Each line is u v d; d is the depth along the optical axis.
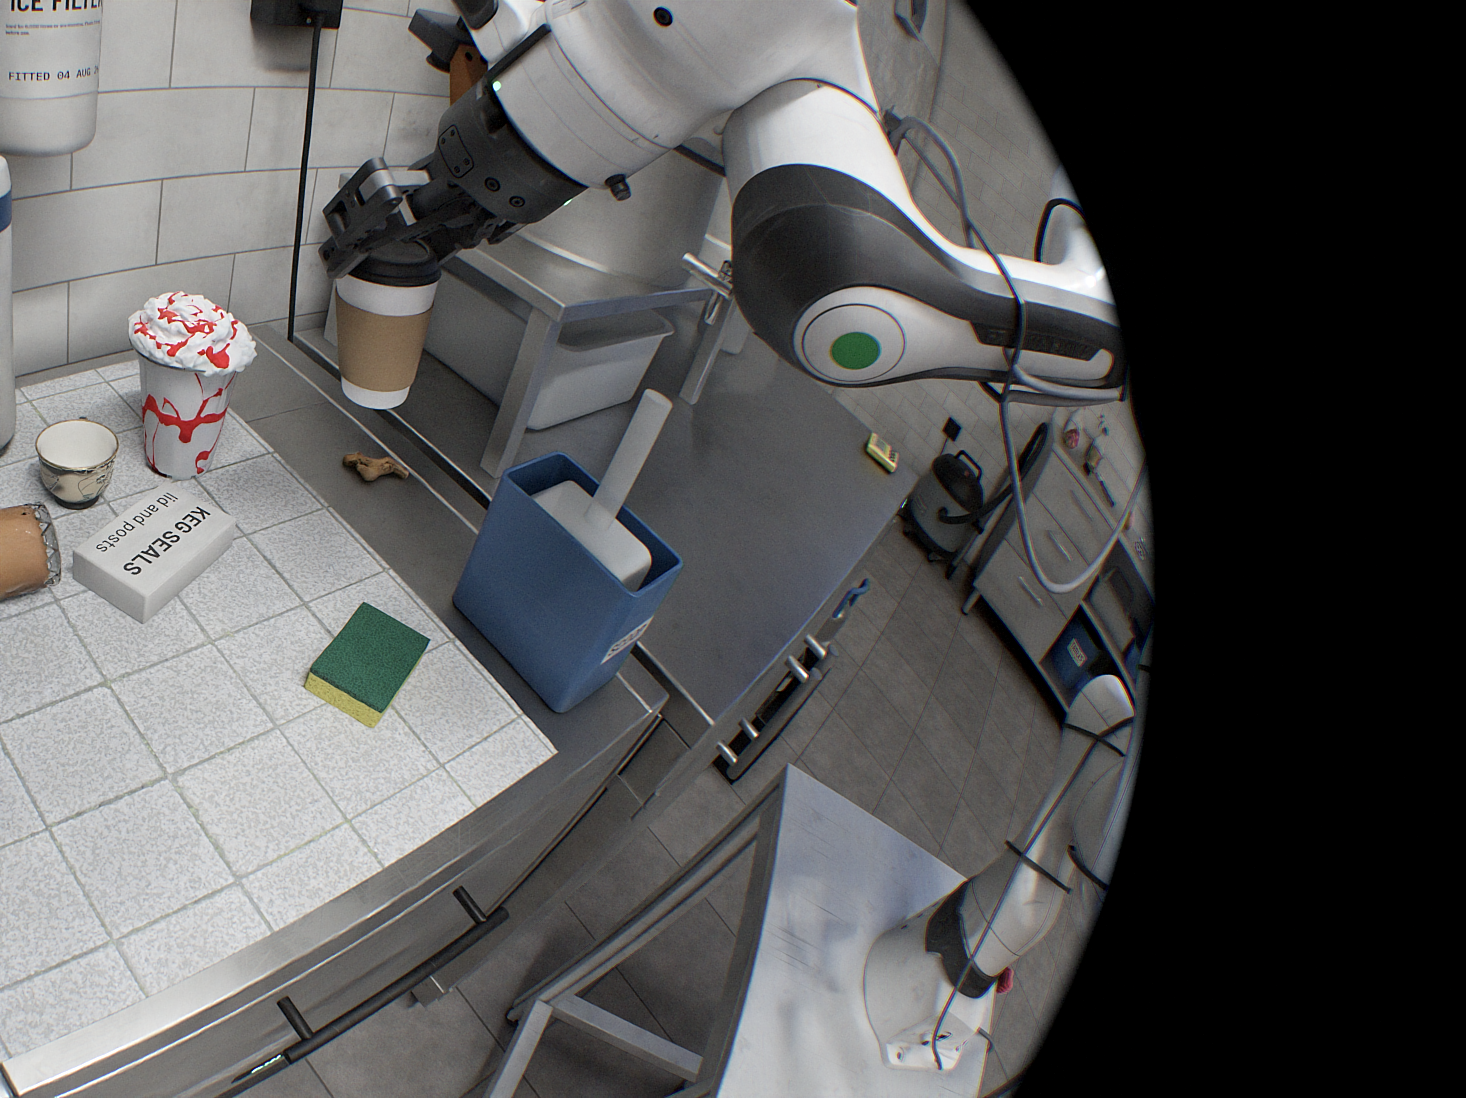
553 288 0.659
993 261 0.163
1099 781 0.255
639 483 0.823
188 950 0.439
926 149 1.870
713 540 0.767
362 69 0.779
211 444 0.698
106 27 0.629
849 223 0.188
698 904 1.379
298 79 0.756
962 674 1.878
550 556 0.532
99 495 0.696
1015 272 0.156
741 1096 0.449
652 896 0.907
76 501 0.674
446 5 0.754
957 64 1.441
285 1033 0.709
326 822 0.502
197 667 0.581
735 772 1.009
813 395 1.092
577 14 0.248
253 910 0.458
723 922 1.344
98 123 0.699
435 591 0.651
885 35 1.217
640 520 0.531
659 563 0.525
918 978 0.429
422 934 0.667
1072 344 0.145
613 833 0.734
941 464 2.147
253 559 0.659
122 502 0.695
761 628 0.678
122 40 0.645
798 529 0.804
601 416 0.913
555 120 0.285
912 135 1.742
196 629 0.605
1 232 0.570
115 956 0.434
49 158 0.702
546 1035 1.210
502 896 0.923
